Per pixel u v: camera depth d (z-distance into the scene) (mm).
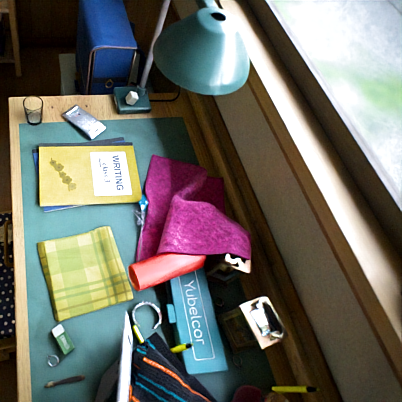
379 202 591
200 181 878
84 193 855
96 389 656
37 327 698
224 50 503
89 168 894
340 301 605
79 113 988
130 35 1102
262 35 839
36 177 876
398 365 502
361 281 551
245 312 648
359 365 578
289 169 704
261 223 797
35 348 679
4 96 1994
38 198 847
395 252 570
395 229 568
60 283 741
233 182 890
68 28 2165
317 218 630
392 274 549
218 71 512
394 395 522
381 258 561
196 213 769
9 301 960
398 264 559
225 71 514
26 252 774
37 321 704
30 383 648
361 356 572
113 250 785
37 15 2058
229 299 775
